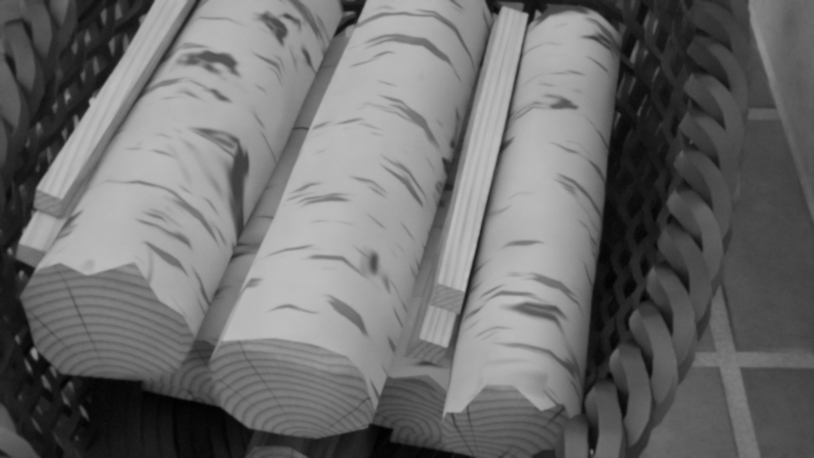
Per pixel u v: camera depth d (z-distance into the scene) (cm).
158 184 58.2
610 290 70.0
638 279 66.0
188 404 66.2
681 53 67.4
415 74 64.9
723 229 55.3
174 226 57.3
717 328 72.0
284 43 66.9
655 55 71.1
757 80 86.8
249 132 62.8
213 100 62.3
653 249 65.4
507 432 55.1
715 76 59.6
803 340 71.4
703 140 57.3
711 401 68.3
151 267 55.4
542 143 63.3
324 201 58.5
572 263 58.8
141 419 65.9
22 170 61.8
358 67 66.1
